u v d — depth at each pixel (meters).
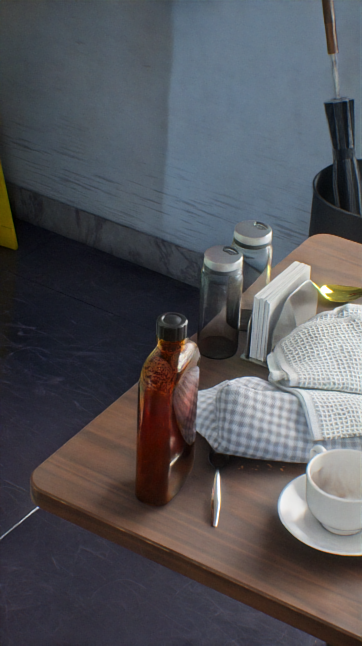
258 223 1.816
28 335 3.182
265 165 3.120
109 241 3.473
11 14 3.343
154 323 3.244
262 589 1.462
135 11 3.137
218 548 1.511
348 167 2.784
